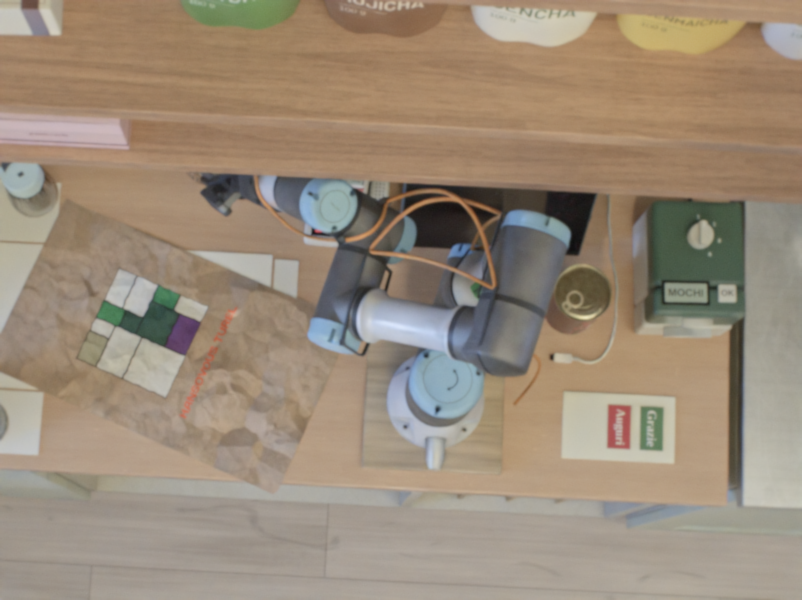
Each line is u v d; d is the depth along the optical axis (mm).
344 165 1650
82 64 1354
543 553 2932
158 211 2114
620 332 2090
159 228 2110
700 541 2938
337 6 1319
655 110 1350
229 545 2931
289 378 2072
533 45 1360
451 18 1363
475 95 1351
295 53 1357
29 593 2912
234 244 2107
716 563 2931
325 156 1652
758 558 2934
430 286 2099
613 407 2067
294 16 1363
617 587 2922
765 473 2059
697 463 2061
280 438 2061
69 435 2061
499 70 1355
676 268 1967
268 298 2090
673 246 1972
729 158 1655
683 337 2031
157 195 2117
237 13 1324
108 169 2123
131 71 1353
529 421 2069
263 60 1355
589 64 1357
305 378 2073
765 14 1058
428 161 1652
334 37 1359
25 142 1646
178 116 1354
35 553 2925
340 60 1356
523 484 2054
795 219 2119
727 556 2934
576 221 2020
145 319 2084
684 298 1959
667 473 2058
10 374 2070
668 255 1970
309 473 2055
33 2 1299
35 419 2062
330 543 2933
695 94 1353
